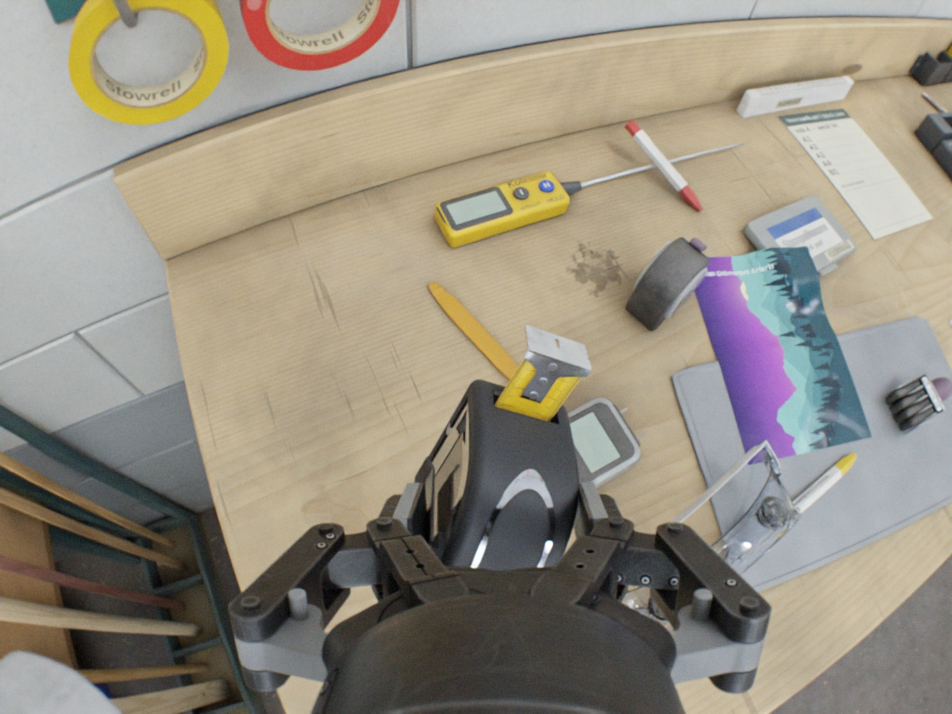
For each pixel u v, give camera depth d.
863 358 0.497
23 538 0.727
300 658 0.124
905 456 0.451
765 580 0.400
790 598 0.396
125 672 0.708
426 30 0.463
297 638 0.128
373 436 0.445
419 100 0.484
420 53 0.484
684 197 0.568
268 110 0.441
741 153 0.619
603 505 0.205
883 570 0.405
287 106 0.443
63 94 0.351
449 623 0.088
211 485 0.420
